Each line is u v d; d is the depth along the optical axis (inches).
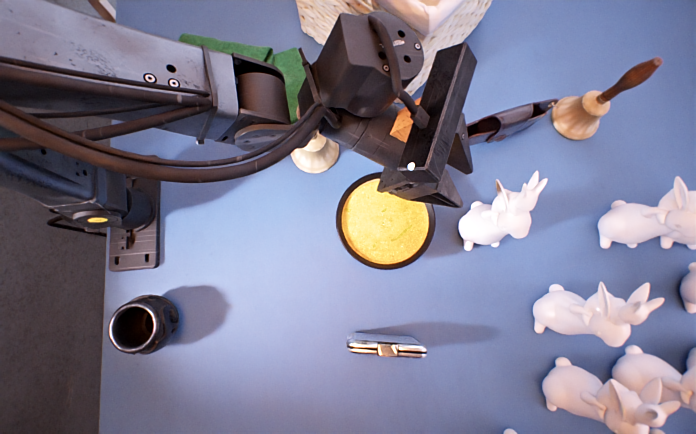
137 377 20.03
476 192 22.29
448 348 20.47
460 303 20.97
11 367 30.89
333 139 13.58
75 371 38.02
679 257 21.61
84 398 38.95
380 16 10.29
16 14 7.46
